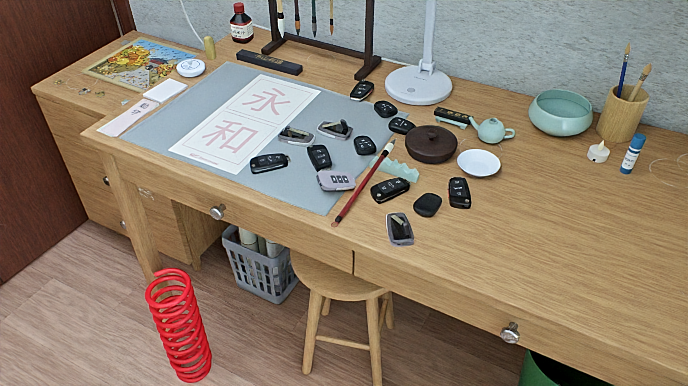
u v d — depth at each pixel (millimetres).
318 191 1068
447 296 972
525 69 1298
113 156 1249
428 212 1007
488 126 1153
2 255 1827
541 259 941
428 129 1165
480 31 1297
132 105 1294
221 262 1932
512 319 926
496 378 1604
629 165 1083
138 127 1227
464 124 1206
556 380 1595
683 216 1012
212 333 1723
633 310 865
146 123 1238
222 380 1608
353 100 1297
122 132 1218
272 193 1065
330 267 1337
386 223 995
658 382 852
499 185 1078
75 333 1731
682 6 1076
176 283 1867
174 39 1819
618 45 1171
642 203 1038
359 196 1060
